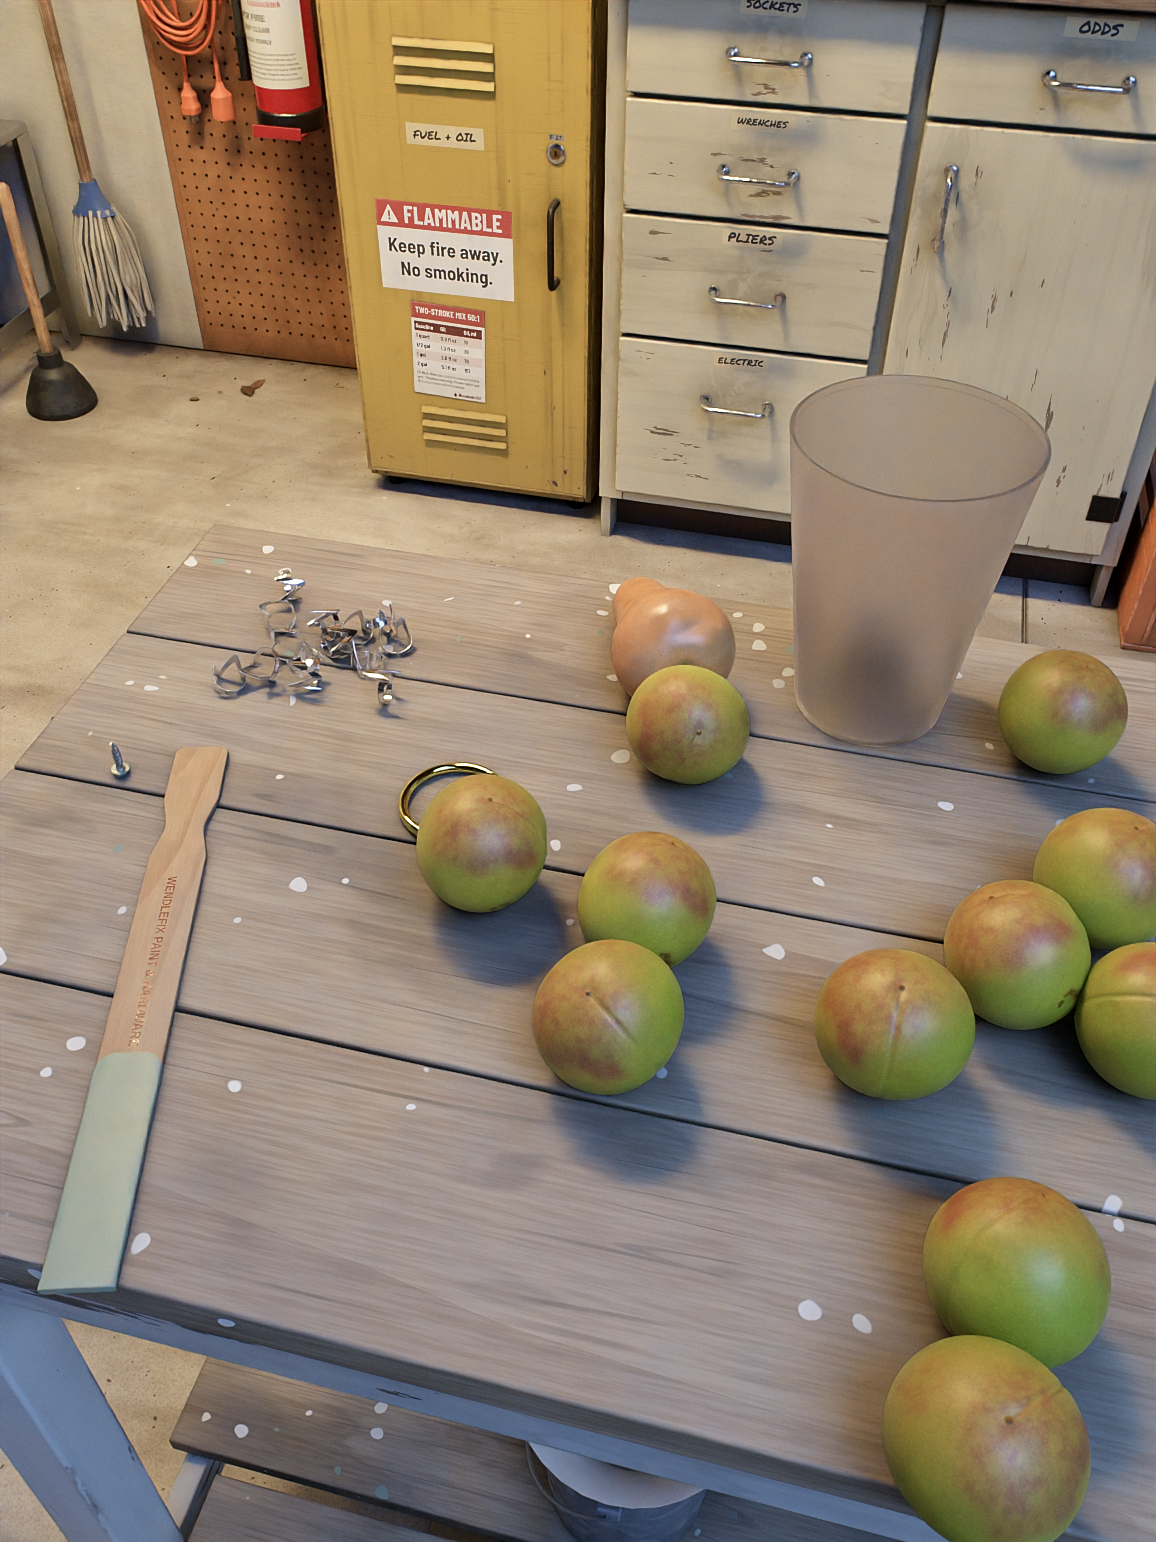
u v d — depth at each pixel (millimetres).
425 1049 588
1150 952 551
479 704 760
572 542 2326
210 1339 614
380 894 654
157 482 2463
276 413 2658
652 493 2216
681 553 2303
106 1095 564
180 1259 516
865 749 734
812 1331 497
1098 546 2085
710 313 1989
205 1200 534
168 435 2591
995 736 743
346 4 1894
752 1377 484
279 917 643
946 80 1711
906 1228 527
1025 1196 470
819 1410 476
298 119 2344
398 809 692
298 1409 1033
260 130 2354
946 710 759
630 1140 555
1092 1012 553
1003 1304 452
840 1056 538
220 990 611
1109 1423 473
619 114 1854
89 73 2517
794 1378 484
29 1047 587
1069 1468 409
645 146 1854
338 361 2795
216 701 761
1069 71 1671
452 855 601
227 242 2677
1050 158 1741
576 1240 522
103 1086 568
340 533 2342
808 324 1964
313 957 625
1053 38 1652
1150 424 1958
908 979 533
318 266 2664
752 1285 510
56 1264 510
